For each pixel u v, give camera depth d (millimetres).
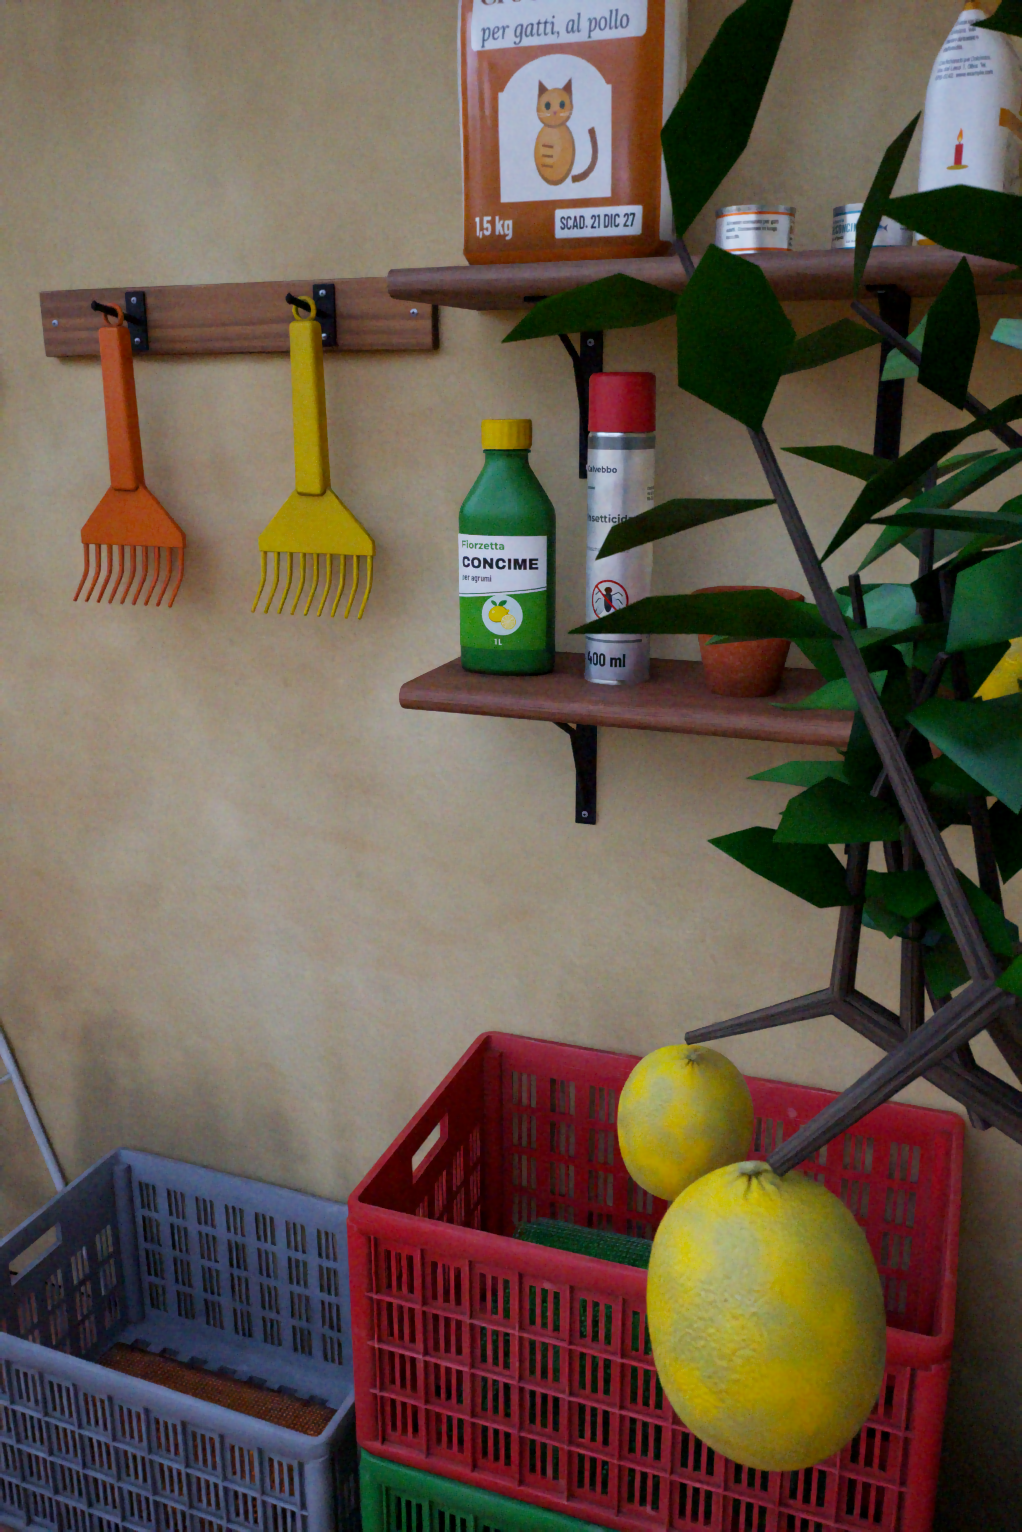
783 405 1175
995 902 450
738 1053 1366
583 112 1032
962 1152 1213
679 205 368
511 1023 1461
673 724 1085
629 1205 1468
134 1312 1769
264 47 1265
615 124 1027
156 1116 1705
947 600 427
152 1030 1666
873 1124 1306
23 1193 1842
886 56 1071
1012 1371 1347
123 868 1612
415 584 1359
